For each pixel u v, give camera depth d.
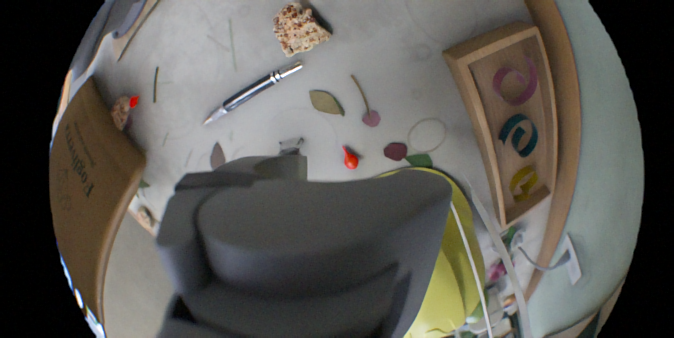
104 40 0.094
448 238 0.256
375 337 0.053
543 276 0.524
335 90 0.227
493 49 0.163
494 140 0.258
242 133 0.249
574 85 0.143
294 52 0.184
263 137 0.254
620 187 0.077
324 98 0.230
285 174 0.125
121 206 0.191
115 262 0.682
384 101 0.236
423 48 0.200
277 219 0.054
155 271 0.976
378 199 0.068
